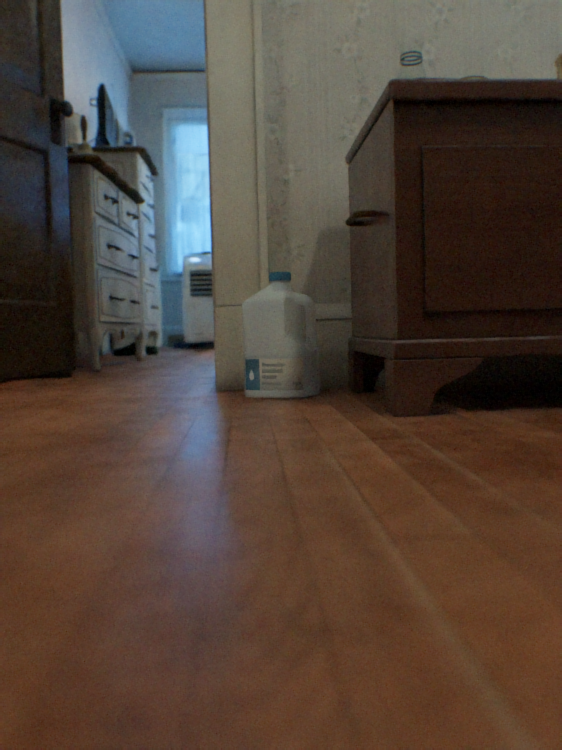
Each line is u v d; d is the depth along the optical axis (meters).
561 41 1.511
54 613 0.329
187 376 2.036
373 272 1.175
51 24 2.206
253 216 1.485
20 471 0.678
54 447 0.818
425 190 0.988
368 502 0.523
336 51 1.487
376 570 0.377
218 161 1.473
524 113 0.993
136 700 0.249
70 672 0.271
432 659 0.274
